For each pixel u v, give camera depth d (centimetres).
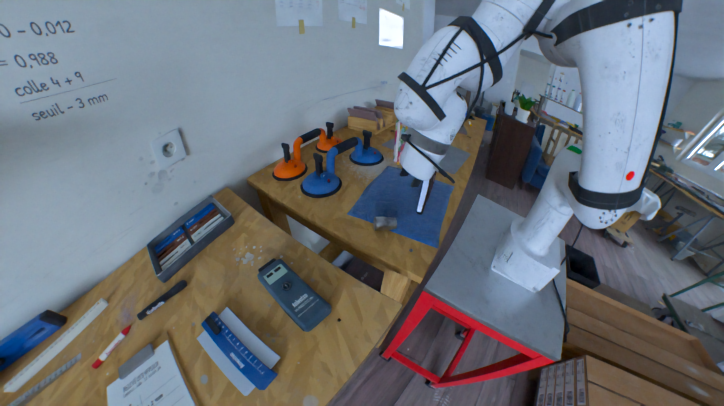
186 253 33.8
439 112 25.0
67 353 12.8
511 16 14.1
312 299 29.5
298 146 63.6
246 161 61.2
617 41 6.1
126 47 18.8
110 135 22.9
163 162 36.4
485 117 353.5
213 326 23.6
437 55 19.8
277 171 62.2
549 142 175.4
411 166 35.0
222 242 40.1
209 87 40.0
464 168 69.4
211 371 19.6
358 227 47.7
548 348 21.2
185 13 24.4
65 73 12.5
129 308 23.0
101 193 24.1
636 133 8.0
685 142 114.3
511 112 176.5
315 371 22.7
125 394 12.3
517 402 57.0
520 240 32.3
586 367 36.9
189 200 47.5
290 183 60.7
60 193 16.7
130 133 26.8
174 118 35.4
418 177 35.3
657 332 42.7
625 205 10.8
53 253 16.5
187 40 28.4
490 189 205.0
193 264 34.6
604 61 7.5
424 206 48.6
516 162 187.4
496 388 66.1
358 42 77.7
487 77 21.1
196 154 45.1
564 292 28.8
